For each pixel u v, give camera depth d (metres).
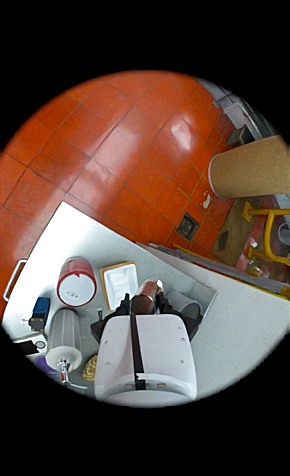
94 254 0.396
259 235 2.347
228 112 1.660
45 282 0.350
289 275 3.438
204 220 1.726
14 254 0.968
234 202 1.934
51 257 0.351
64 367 0.231
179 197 1.527
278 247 2.796
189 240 1.697
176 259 0.758
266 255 2.040
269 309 0.352
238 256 2.132
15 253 0.970
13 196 0.920
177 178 1.486
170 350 0.131
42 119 0.912
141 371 0.098
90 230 0.384
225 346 0.388
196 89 1.453
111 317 0.206
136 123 1.228
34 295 0.341
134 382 0.092
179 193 1.521
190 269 0.652
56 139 0.987
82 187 1.120
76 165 1.078
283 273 3.162
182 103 1.398
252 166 1.207
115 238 0.416
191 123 1.477
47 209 1.034
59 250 0.357
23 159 0.911
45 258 0.345
